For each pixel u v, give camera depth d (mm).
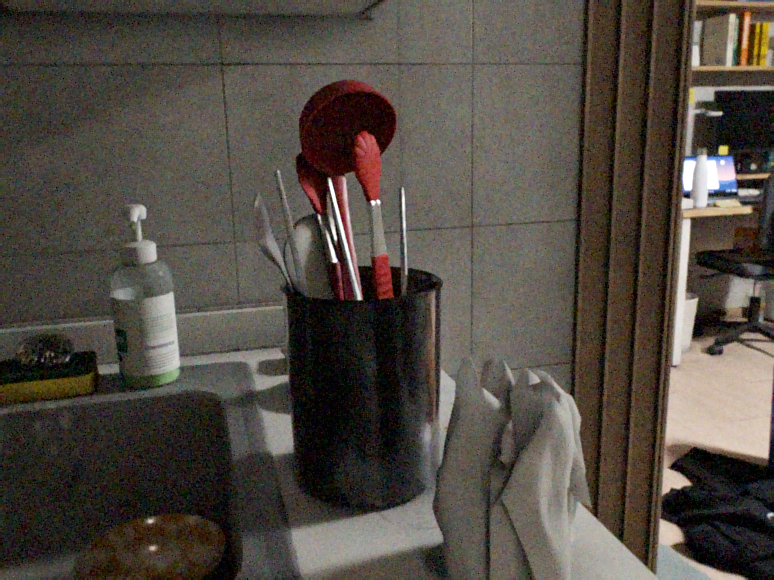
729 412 2793
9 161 761
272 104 817
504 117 897
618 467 1058
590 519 477
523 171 919
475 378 369
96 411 707
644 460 1067
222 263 841
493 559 362
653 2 910
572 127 924
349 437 480
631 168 958
